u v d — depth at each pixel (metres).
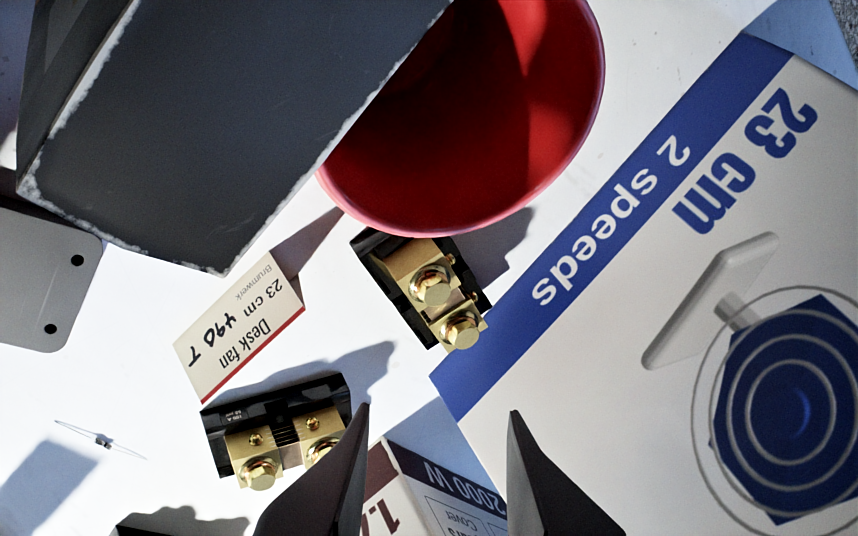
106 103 0.120
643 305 0.388
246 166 0.137
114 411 0.391
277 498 0.205
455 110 0.325
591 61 0.269
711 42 0.410
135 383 0.387
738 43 0.410
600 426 0.377
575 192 0.433
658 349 0.372
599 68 0.268
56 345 0.342
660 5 0.382
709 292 0.365
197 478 0.445
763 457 0.314
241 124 0.132
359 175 0.284
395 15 0.132
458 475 0.543
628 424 0.367
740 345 0.343
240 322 0.367
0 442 0.371
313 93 0.134
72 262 0.323
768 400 0.323
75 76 0.120
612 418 0.374
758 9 0.409
